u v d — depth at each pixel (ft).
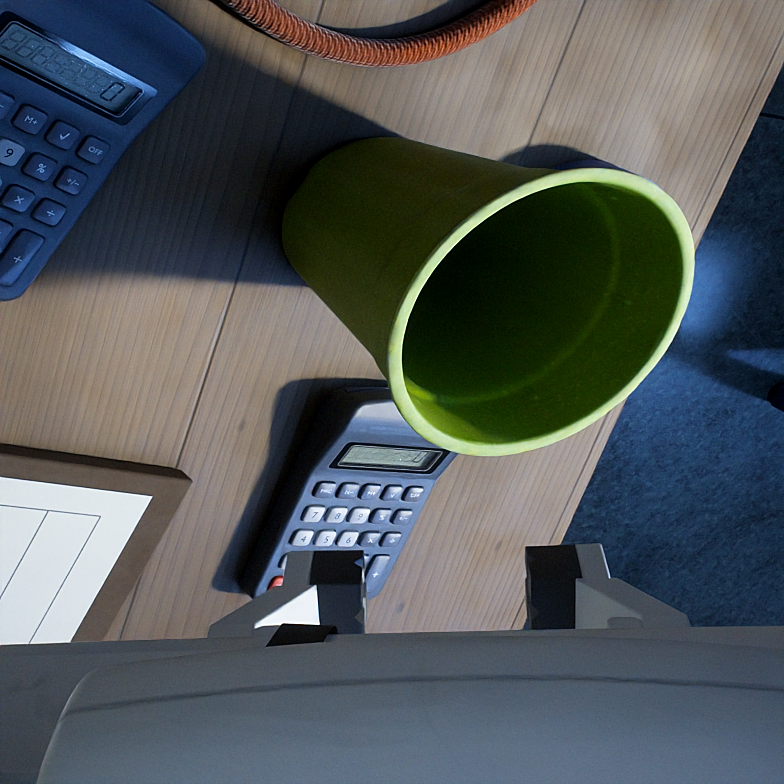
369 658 0.397
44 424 1.744
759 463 7.648
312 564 0.939
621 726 0.370
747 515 7.849
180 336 1.776
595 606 0.897
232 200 1.712
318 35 1.617
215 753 0.371
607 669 0.389
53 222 1.554
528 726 0.370
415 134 1.797
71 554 1.819
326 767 0.367
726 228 6.537
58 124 1.500
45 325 1.673
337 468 1.970
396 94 1.752
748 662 0.397
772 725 0.373
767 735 0.370
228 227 1.729
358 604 0.921
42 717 0.741
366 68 1.711
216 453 1.904
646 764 0.365
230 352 1.828
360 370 1.956
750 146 6.334
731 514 7.767
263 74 1.646
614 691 0.379
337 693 0.381
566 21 1.825
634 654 0.397
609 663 0.392
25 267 1.571
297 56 1.656
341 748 0.368
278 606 0.884
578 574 0.915
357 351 1.936
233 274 1.768
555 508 2.329
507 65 1.814
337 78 1.698
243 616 0.872
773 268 6.855
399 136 1.786
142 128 1.549
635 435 6.995
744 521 7.865
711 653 0.401
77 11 1.427
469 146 1.850
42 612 1.845
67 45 1.449
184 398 1.830
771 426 7.526
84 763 0.374
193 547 1.972
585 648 0.400
